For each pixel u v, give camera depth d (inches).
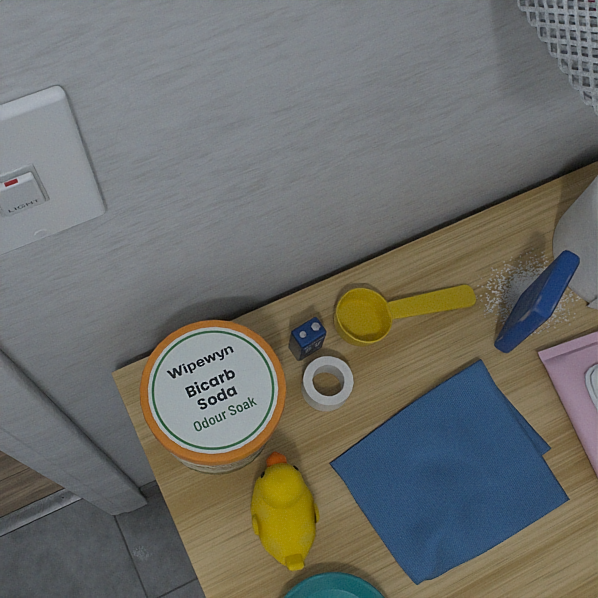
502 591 25.19
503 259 29.10
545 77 22.46
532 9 14.75
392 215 27.03
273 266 26.17
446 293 28.10
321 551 25.26
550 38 14.62
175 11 13.07
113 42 13.05
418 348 27.75
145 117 15.35
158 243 20.63
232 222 21.57
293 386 27.01
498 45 19.39
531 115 24.60
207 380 22.42
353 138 20.34
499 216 29.69
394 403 27.03
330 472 26.11
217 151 17.78
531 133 26.05
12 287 19.13
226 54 14.74
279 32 14.87
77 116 14.37
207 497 25.60
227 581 24.78
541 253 29.28
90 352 25.56
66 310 21.77
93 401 30.51
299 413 26.71
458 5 16.91
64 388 27.58
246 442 21.90
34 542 54.48
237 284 26.14
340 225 25.60
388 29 16.50
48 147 14.28
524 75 21.68
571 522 26.05
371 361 27.48
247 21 14.15
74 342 24.15
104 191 17.11
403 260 28.84
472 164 26.13
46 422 27.66
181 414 22.05
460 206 29.61
